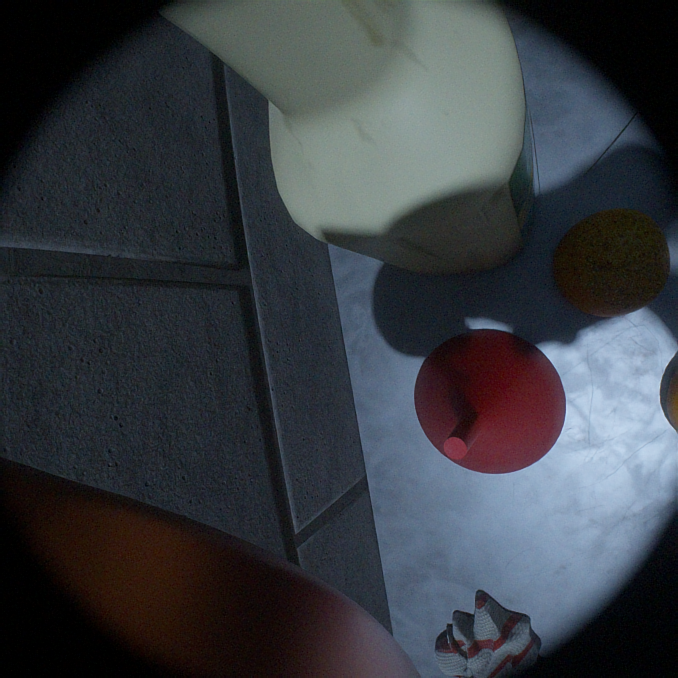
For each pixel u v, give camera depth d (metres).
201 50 0.228
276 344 0.256
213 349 0.206
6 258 0.121
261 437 0.227
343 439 0.312
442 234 0.141
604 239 0.188
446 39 0.094
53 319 0.135
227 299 0.221
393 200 0.121
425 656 0.309
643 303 0.188
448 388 0.243
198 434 0.188
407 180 0.115
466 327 0.272
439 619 0.299
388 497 0.323
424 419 0.279
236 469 0.206
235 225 0.240
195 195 0.210
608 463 0.221
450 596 0.293
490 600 0.267
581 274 0.200
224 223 0.228
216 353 0.207
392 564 0.325
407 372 0.303
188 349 0.191
